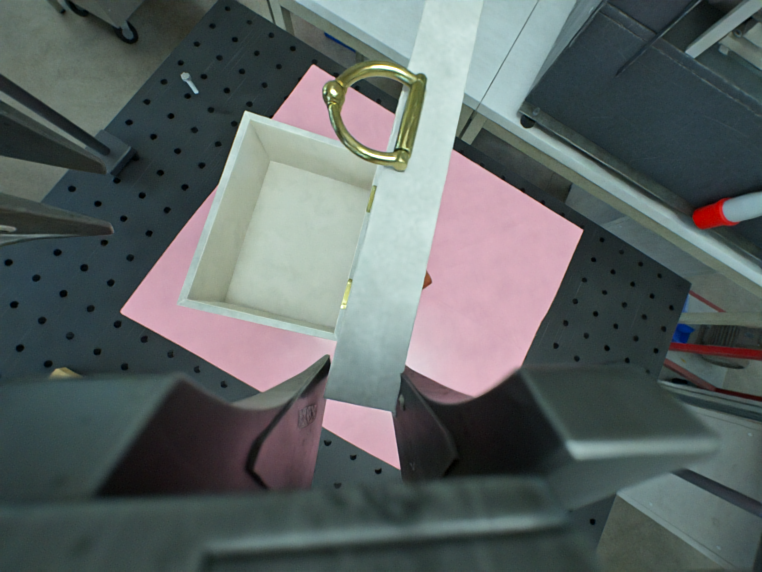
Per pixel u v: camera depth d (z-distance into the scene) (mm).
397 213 105
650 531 1285
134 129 422
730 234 599
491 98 603
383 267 102
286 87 460
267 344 405
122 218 408
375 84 1410
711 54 406
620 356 470
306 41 1395
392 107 478
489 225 471
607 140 568
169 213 412
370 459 402
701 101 438
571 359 459
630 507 1288
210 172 427
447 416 53
